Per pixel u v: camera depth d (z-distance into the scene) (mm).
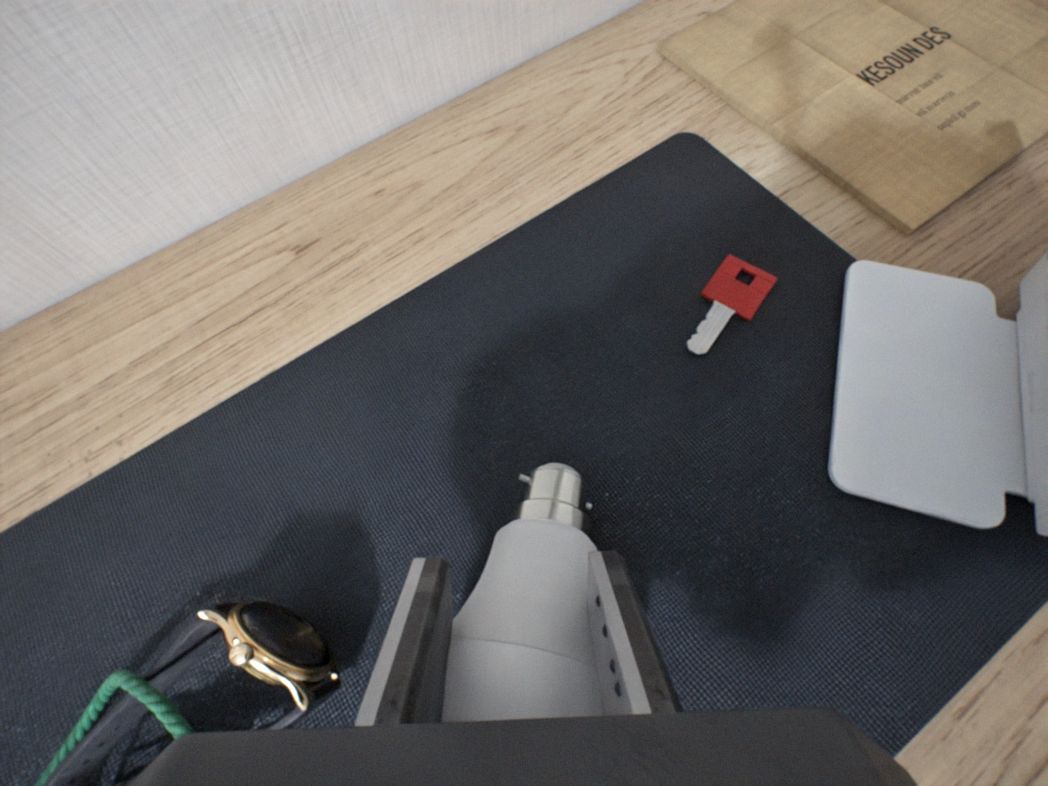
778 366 208
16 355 232
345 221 254
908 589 173
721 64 281
